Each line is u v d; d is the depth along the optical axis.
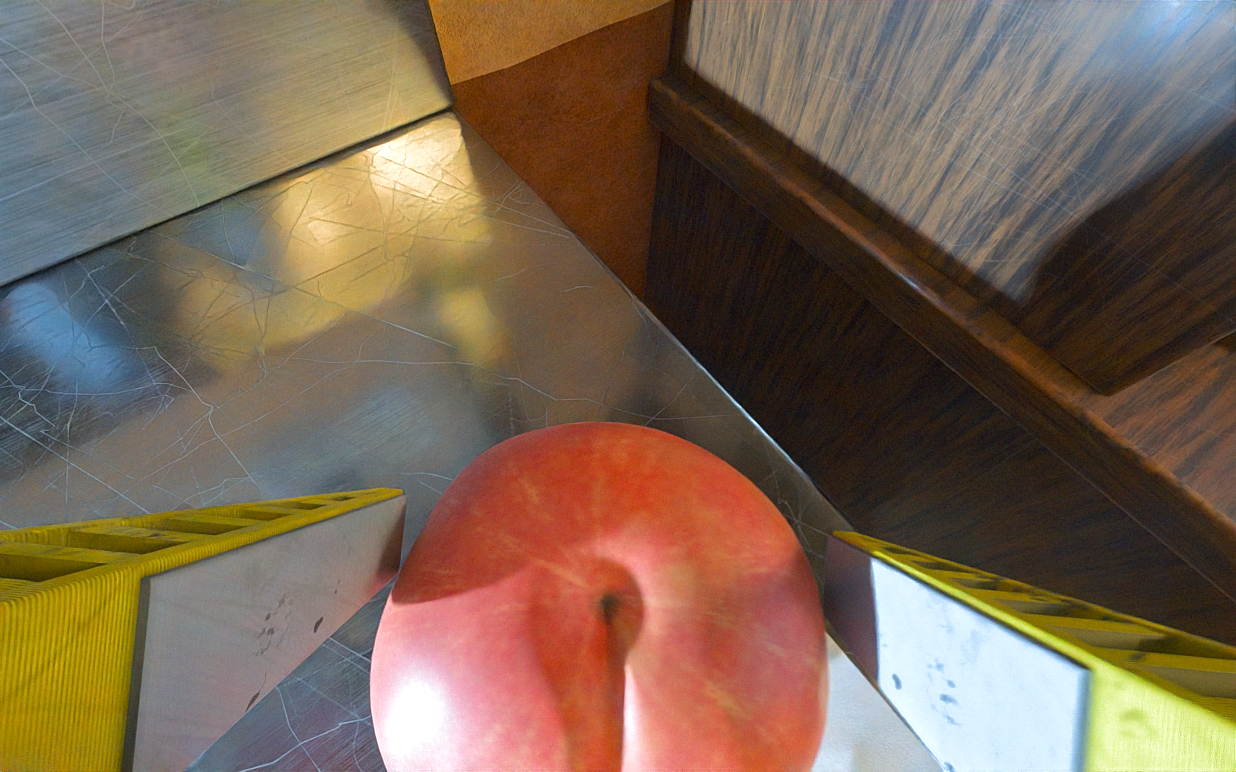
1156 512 0.218
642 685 0.070
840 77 0.245
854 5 0.223
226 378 0.175
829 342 0.347
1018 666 0.051
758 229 0.345
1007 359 0.236
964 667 0.059
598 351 0.183
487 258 0.203
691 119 0.319
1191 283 0.182
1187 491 0.206
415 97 0.232
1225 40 0.148
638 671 0.071
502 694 0.069
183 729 0.051
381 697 0.078
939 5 0.198
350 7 0.194
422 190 0.220
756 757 0.069
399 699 0.074
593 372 0.179
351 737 0.128
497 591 0.075
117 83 0.170
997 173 0.212
